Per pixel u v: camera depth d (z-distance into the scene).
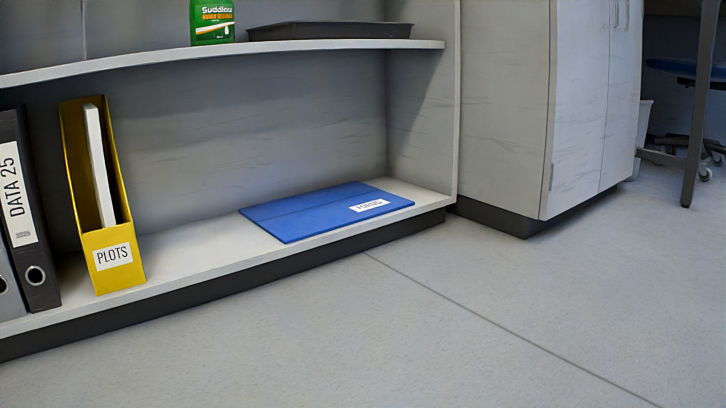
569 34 0.819
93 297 0.612
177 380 0.555
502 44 0.903
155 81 0.798
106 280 0.621
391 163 1.197
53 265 0.629
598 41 0.912
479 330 0.665
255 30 0.834
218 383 0.556
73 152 0.722
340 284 0.819
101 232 0.601
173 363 0.590
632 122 1.160
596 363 0.555
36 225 0.532
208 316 0.715
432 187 1.088
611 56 0.975
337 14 1.005
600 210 1.138
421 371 0.581
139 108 0.792
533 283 0.791
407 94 1.087
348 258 0.922
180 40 0.805
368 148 1.165
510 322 0.679
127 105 0.775
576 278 0.796
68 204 0.744
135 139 0.802
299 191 1.069
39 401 0.475
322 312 0.730
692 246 0.879
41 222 0.595
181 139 0.862
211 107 0.885
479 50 0.957
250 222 0.913
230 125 0.921
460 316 0.705
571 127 0.901
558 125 0.861
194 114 0.866
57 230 0.739
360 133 1.137
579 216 1.102
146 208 0.850
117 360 0.583
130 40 0.743
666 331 0.596
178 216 0.898
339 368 0.593
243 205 0.987
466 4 0.951
